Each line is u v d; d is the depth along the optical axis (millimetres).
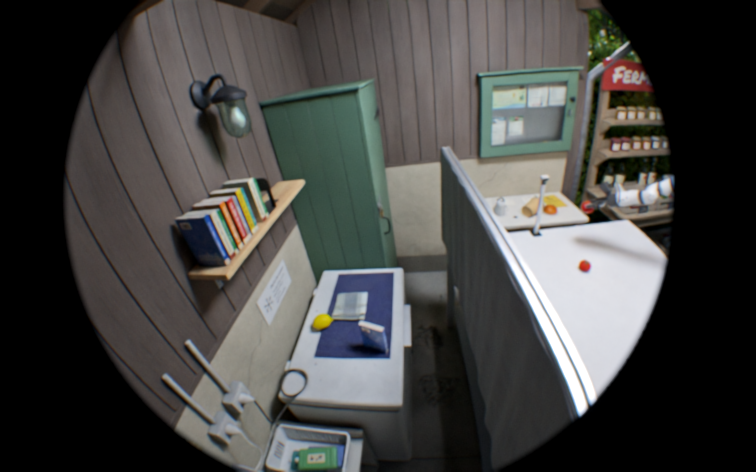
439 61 1837
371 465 1266
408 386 1391
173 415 611
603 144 2017
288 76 1636
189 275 775
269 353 1168
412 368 1856
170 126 754
